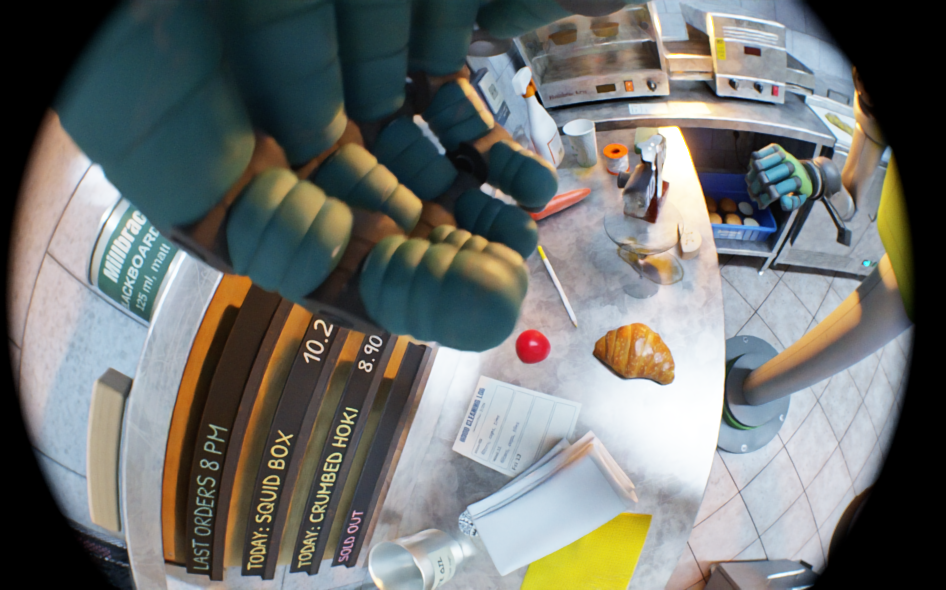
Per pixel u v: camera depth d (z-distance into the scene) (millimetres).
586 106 738
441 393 490
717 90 432
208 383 185
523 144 743
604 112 678
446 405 494
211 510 137
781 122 296
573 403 382
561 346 440
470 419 455
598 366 391
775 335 700
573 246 520
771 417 514
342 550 263
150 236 78
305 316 283
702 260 361
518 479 343
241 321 194
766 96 314
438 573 261
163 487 114
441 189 57
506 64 687
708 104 472
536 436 385
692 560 470
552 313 478
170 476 126
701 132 931
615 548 232
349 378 298
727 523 474
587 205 549
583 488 259
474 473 401
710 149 979
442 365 488
